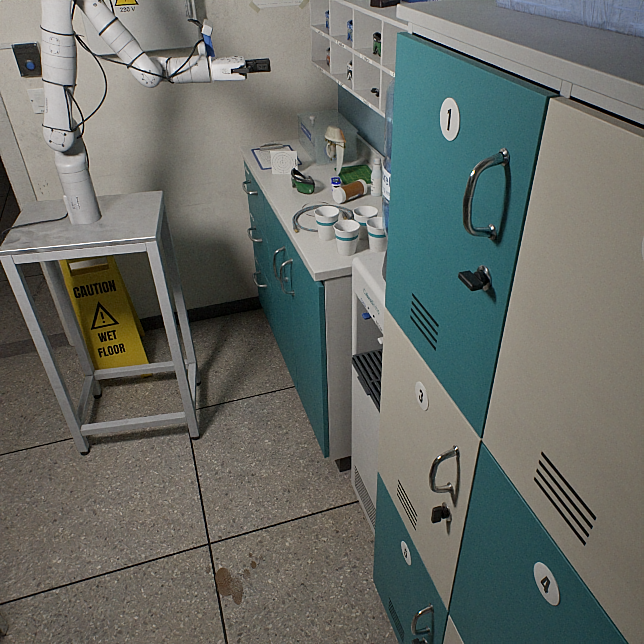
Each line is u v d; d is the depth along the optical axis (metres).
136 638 1.728
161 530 2.020
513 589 0.874
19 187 2.393
